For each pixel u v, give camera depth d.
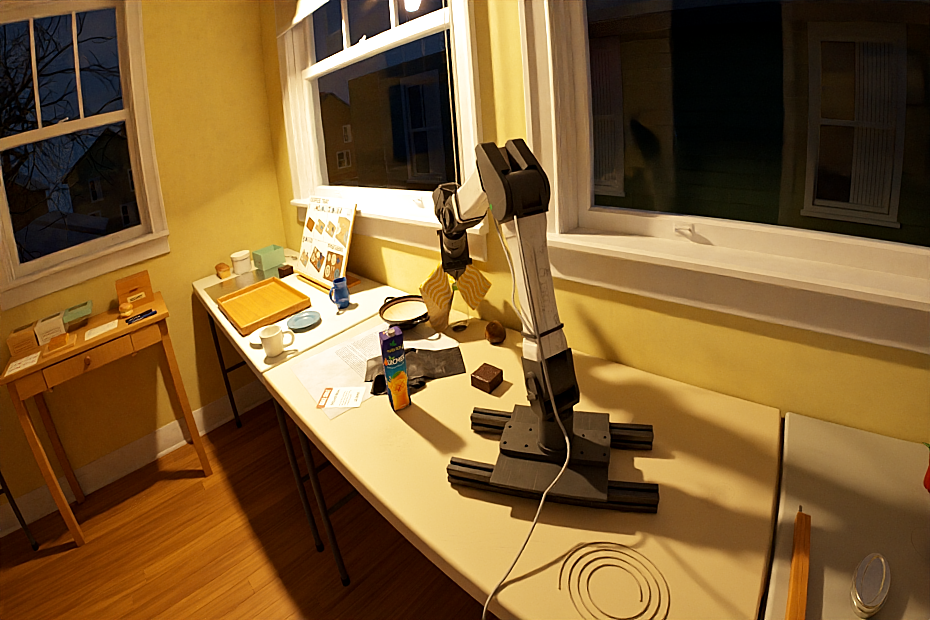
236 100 1.983
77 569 1.061
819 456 0.532
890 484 0.419
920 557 0.299
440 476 0.688
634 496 0.547
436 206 0.955
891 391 0.499
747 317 0.693
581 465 0.618
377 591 1.184
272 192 2.209
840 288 0.531
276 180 2.220
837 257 0.595
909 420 0.472
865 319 0.520
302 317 1.354
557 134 0.930
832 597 0.327
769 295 0.653
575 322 1.015
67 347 1.184
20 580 0.918
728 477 0.565
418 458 0.734
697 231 0.804
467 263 1.025
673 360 0.840
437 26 1.210
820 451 0.540
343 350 1.140
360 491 0.706
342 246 1.547
